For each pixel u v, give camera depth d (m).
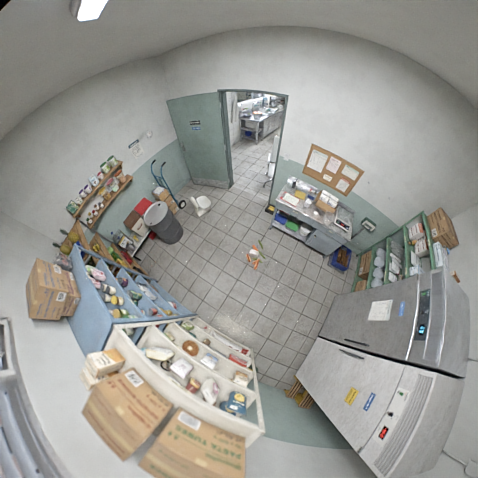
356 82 0.496
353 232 2.089
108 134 1.026
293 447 0.400
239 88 1.080
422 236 0.937
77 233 1.043
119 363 0.399
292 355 1.776
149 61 0.683
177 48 0.623
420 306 0.487
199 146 2.125
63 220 0.949
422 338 0.352
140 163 1.813
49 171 0.546
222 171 2.607
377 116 0.629
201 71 0.939
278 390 1.473
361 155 1.077
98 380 0.265
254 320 2.042
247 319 2.050
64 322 0.437
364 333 0.948
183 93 1.317
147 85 0.964
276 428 0.634
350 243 2.339
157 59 0.729
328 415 0.559
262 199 2.943
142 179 2.038
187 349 1.088
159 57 0.720
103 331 0.495
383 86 0.376
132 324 0.664
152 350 0.682
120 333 0.508
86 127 0.701
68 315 0.454
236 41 0.528
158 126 1.650
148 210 2.023
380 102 0.506
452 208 0.522
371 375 0.551
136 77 0.753
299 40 0.384
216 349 1.420
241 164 3.448
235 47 0.595
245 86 1.033
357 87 0.529
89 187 1.091
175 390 0.411
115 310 0.758
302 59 0.543
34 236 0.530
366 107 0.632
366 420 0.289
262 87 0.983
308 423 0.738
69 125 0.501
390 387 0.342
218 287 2.254
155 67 0.815
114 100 0.773
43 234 0.695
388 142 0.742
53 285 0.354
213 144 2.044
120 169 1.529
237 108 2.768
